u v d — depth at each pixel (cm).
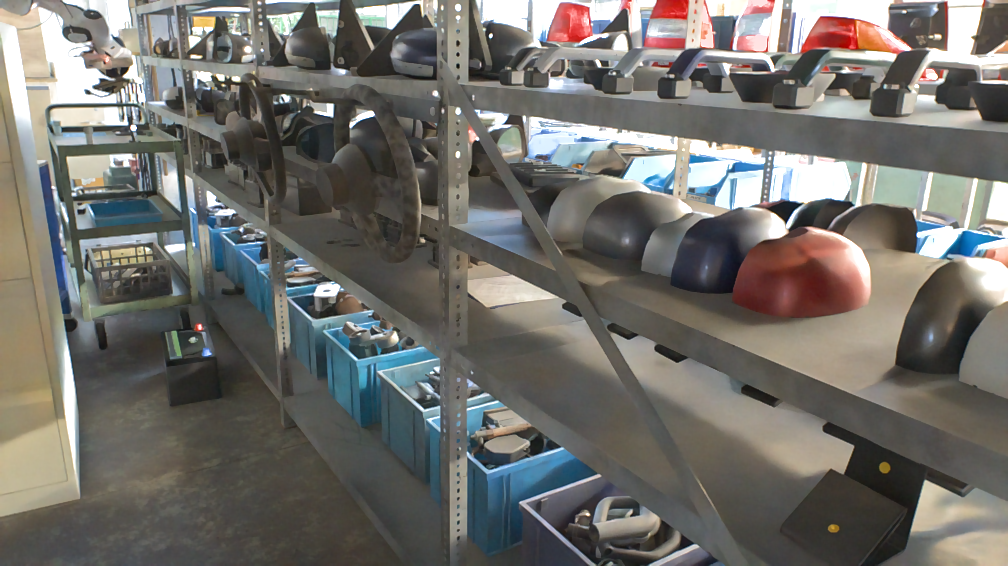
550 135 400.3
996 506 95.8
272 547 200.0
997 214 477.5
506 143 202.0
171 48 383.2
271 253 244.0
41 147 589.6
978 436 63.8
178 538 202.9
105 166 673.2
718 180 307.8
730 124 79.4
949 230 231.0
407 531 188.2
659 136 647.5
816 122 70.9
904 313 95.1
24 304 199.0
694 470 102.7
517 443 182.5
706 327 88.7
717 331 87.4
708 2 984.5
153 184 396.3
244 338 311.6
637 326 96.7
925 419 66.8
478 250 129.0
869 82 102.5
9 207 191.6
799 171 296.7
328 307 283.4
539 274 114.1
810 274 92.0
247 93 219.4
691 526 93.5
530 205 112.5
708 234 101.0
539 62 118.3
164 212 357.3
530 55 124.3
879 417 69.7
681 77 93.2
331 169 142.4
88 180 683.8
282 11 387.2
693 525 93.2
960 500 96.9
